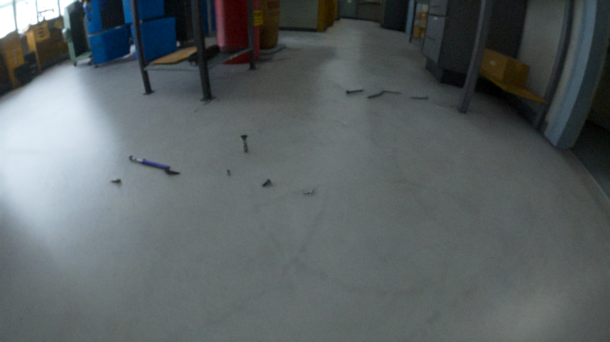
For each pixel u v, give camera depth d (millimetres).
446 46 1141
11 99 1138
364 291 291
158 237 352
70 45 1806
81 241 288
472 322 200
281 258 348
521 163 552
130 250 311
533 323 138
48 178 406
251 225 406
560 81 610
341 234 394
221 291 283
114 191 431
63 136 612
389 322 238
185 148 611
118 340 157
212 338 211
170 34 1672
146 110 822
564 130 583
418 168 560
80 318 154
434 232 380
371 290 291
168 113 800
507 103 1082
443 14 1095
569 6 415
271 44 1727
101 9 1436
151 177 494
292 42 2187
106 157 539
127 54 1928
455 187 488
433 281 288
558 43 590
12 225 215
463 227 379
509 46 982
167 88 1044
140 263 294
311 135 694
